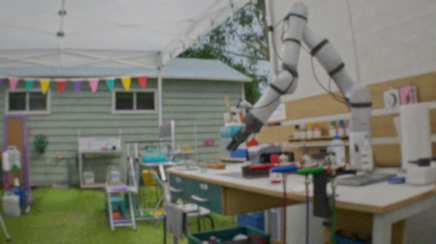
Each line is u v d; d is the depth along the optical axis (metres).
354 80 1.751
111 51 4.946
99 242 2.827
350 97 1.285
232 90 8.759
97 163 7.241
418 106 1.017
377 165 1.359
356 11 1.700
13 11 3.680
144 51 5.161
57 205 4.601
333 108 1.623
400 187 0.784
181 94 8.190
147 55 5.176
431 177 0.766
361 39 1.685
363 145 1.217
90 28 4.396
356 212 0.839
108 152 7.370
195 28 3.930
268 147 1.838
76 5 3.961
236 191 1.316
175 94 8.128
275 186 1.034
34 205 4.477
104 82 7.442
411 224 1.371
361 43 1.687
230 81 8.761
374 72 1.615
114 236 3.144
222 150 3.640
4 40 4.081
